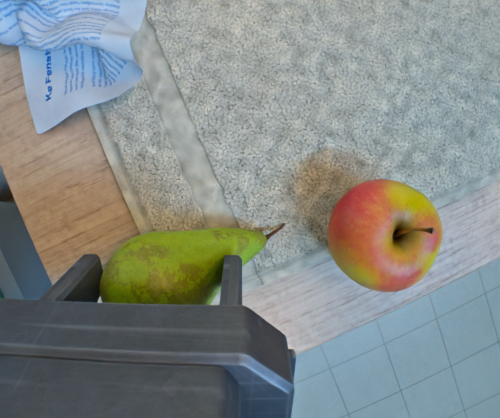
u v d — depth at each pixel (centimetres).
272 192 20.8
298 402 122.6
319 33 20.1
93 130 20.6
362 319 22.0
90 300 16.1
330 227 18.1
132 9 18.7
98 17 17.1
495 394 125.2
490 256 21.9
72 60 19.7
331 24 20.1
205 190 20.7
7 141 20.5
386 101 20.5
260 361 9.5
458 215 21.7
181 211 20.7
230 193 20.7
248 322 10.6
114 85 19.3
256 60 20.1
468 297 121.4
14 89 20.2
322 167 20.7
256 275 21.1
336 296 21.8
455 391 124.4
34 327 10.0
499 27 20.3
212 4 19.8
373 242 15.8
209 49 20.0
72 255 21.2
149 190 20.6
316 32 20.1
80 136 20.6
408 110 20.6
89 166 20.8
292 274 21.6
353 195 17.1
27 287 82.2
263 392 9.7
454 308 121.6
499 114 20.8
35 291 84.8
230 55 20.1
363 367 122.3
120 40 15.8
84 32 15.8
